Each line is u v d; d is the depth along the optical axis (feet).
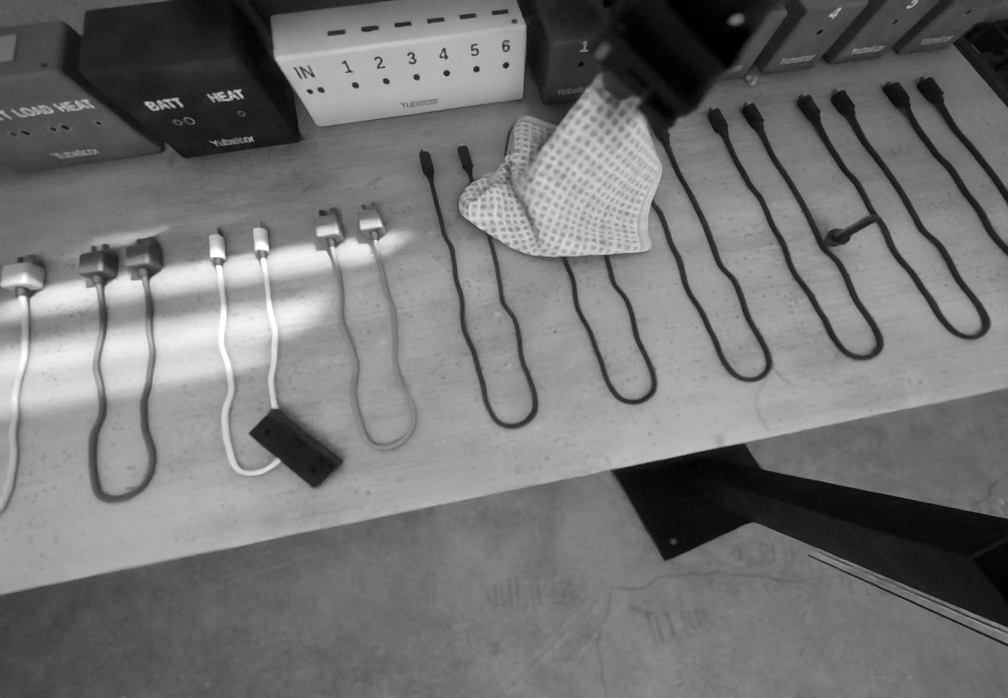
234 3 1.039
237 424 0.999
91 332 1.072
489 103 1.326
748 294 1.121
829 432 3.799
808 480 2.290
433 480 0.961
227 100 1.079
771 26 1.191
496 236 1.137
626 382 1.040
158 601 3.326
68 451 0.976
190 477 0.959
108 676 3.163
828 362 1.060
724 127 1.270
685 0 0.564
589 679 3.178
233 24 1.001
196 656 3.208
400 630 3.271
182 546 0.912
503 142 1.284
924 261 1.158
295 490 0.952
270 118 1.161
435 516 3.544
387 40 1.064
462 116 1.316
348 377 1.039
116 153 1.225
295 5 1.193
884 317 1.102
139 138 1.188
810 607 3.344
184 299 1.104
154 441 0.985
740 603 3.351
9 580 0.889
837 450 3.748
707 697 3.147
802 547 3.486
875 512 1.735
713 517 3.519
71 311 1.091
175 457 0.973
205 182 1.227
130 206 1.198
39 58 0.969
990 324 1.082
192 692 3.134
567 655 3.227
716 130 1.293
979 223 1.200
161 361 1.049
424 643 3.245
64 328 1.075
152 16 0.994
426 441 0.989
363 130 1.295
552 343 1.072
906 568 1.565
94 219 1.183
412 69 1.148
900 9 1.219
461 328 1.083
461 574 3.404
